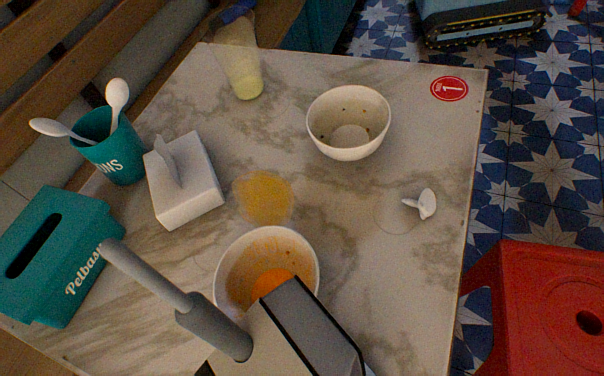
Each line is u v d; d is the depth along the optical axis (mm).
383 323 376
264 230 403
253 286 416
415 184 465
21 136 843
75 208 456
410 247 418
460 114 518
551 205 1185
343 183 487
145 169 518
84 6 921
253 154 549
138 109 1154
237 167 540
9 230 456
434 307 376
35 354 740
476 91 538
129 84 1162
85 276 452
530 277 649
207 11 1447
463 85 549
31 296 393
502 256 679
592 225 1123
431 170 473
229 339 146
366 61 625
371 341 369
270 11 1350
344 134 525
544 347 584
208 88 666
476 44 1703
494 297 680
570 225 1135
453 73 569
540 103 1433
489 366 658
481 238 1165
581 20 1663
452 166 471
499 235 1159
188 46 1316
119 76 1121
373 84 589
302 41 1470
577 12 1673
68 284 431
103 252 84
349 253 428
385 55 1782
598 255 647
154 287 101
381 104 490
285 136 558
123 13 1031
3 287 407
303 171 512
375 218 448
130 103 1181
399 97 561
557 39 1621
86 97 1004
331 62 642
